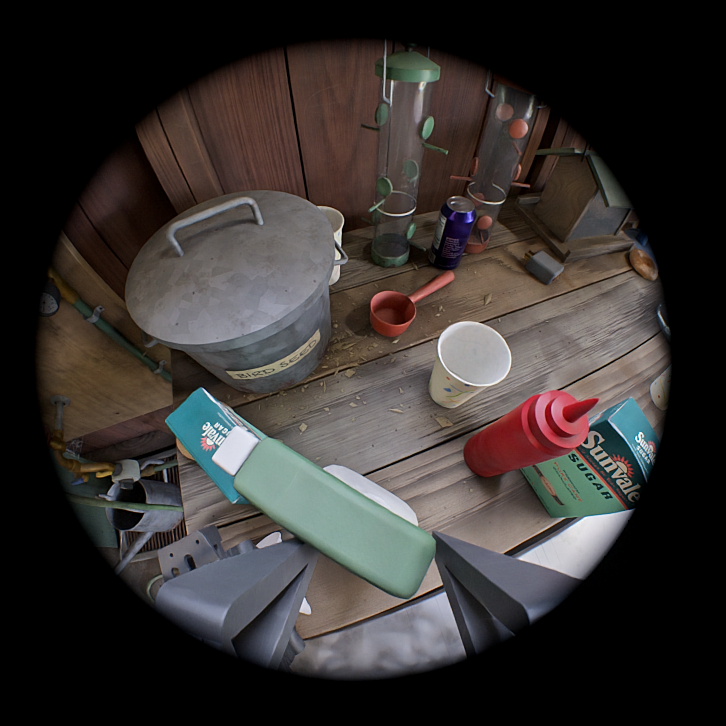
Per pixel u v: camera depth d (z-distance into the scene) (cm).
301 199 33.4
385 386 40.5
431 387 37.8
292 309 25.5
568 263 52.0
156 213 47.8
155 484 91.1
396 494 33.6
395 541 9.4
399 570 9.0
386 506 13.5
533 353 42.4
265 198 32.8
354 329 45.4
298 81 38.5
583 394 38.8
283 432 37.7
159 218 48.8
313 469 10.6
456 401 35.3
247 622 5.9
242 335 24.3
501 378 28.6
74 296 41.1
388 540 9.5
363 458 35.8
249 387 37.6
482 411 38.3
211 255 26.9
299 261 27.3
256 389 38.3
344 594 28.6
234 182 49.0
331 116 45.0
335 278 49.3
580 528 32.8
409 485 34.1
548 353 42.4
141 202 44.9
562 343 43.2
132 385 69.4
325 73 38.6
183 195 39.8
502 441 25.4
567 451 20.7
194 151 35.3
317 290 27.2
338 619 27.3
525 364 41.6
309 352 36.3
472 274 50.6
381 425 37.8
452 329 32.3
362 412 38.7
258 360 30.7
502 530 31.1
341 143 49.8
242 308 24.8
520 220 58.5
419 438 36.8
